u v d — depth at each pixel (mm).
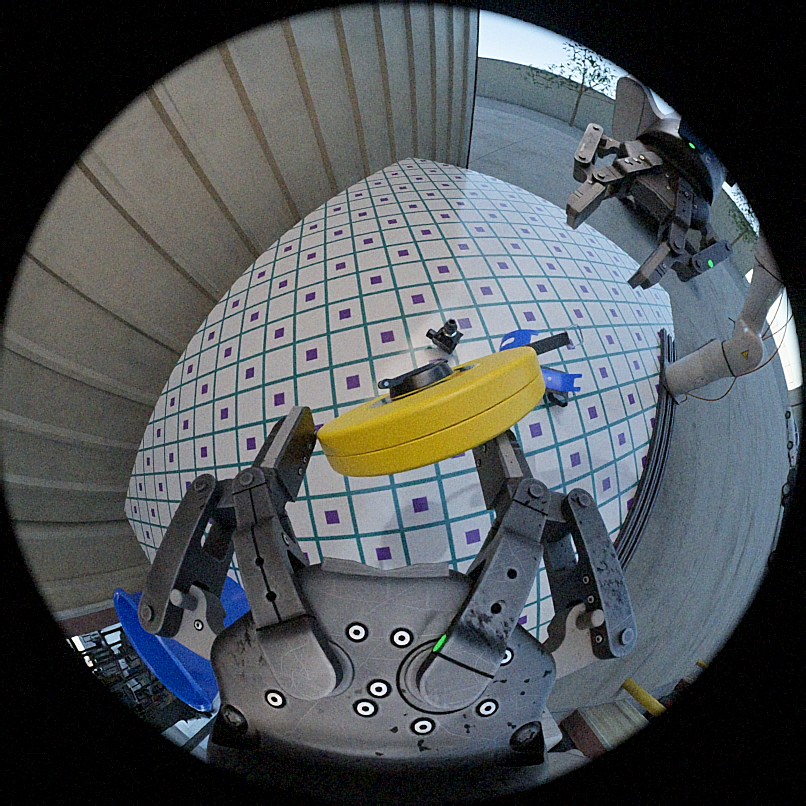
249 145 411
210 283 741
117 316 395
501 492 74
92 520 394
